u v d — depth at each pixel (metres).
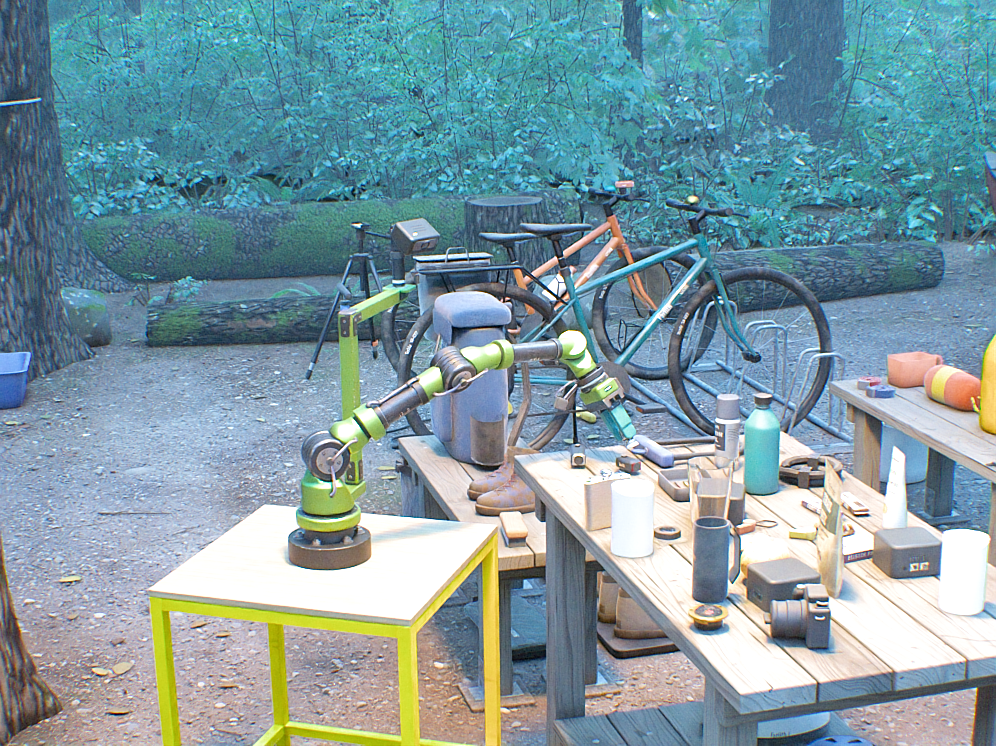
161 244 9.970
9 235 7.545
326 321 7.538
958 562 2.643
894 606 2.710
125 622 4.744
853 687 2.448
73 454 6.426
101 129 14.341
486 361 3.336
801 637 2.571
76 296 8.345
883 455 5.877
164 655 3.191
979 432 4.872
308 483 3.259
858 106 15.286
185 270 10.038
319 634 4.648
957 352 7.910
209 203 12.549
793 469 3.357
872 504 3.234
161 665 3.199
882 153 15.555
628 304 9.148
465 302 4.633
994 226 11.741
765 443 3.273
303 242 10.053
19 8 7.373
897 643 2.559
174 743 3.242
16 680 4.027
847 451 6.287
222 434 6.686
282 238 10.036
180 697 4.237
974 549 2.631
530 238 7.181
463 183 11.519
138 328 8.753
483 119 11.756
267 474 6.147
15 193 7.532
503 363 3.364
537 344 3.431
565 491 3.355
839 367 7.660
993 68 13.621
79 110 14.981
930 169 11.377
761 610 2.711
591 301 8.533
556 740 3.551
